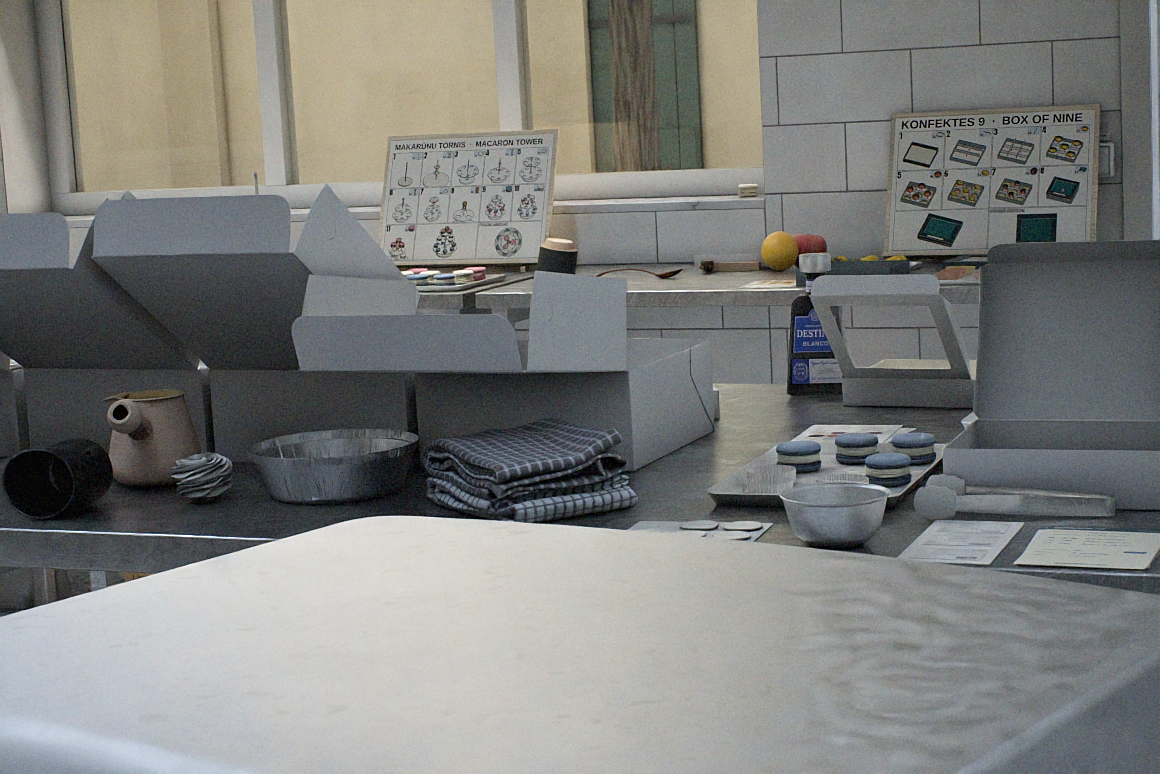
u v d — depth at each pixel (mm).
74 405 2510
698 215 4766
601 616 1345
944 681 1161
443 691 1194
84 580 3238
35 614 1433
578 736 1098
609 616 1344
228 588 1479
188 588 1486
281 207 2126
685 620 1324
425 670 1240
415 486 2222
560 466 2001
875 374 2575
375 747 1098
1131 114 4360
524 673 1222
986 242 4402
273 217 2130
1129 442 2070
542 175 4835
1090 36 4375
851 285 2461
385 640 1314
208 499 2196
